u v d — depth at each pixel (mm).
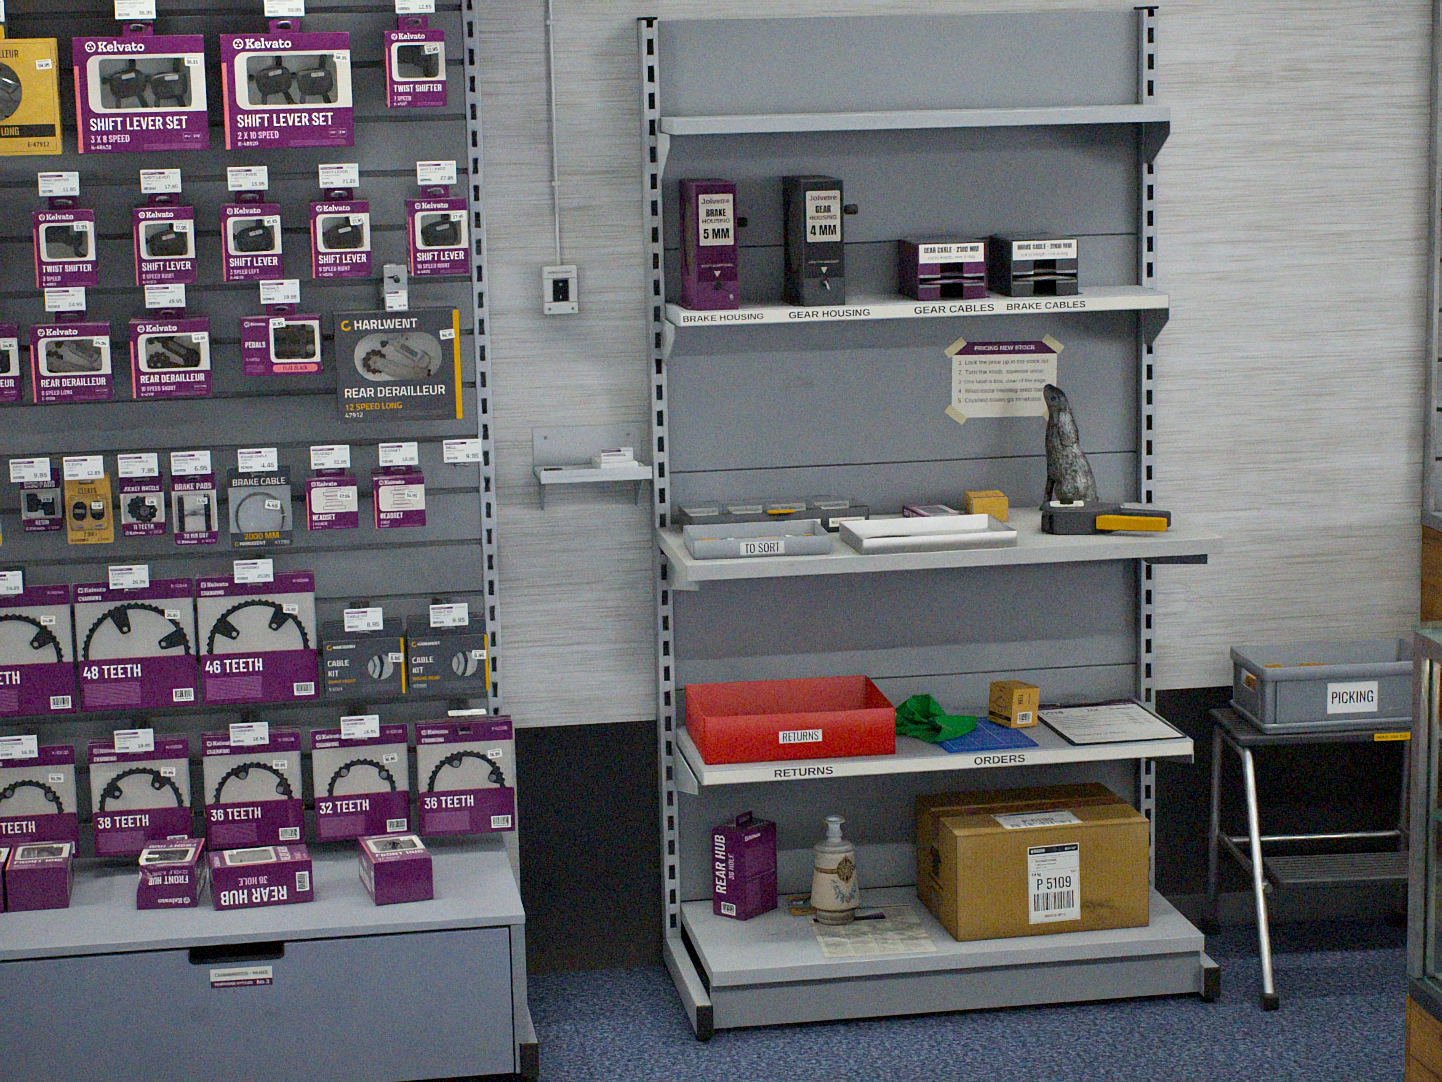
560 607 5439
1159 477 5586
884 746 5211
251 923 4878
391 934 4877
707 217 5119
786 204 5302
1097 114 5200
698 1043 5152
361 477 5266
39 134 4873
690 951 5598
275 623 5143
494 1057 4932
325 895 5031
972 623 5542
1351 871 5287
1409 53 5521
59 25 5044
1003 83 5370
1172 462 5586
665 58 5261
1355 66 5508
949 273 5259
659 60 5260
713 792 5516
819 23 5296
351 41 5130
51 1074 4812
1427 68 5532
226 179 5147
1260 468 5617
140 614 5109
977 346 5448
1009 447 5493
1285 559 5657
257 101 4967
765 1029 5217
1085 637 5583
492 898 4990
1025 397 5481
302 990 4857
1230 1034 5135
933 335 5431
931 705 5378
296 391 5232
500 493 5383
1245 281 5547
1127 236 5459
